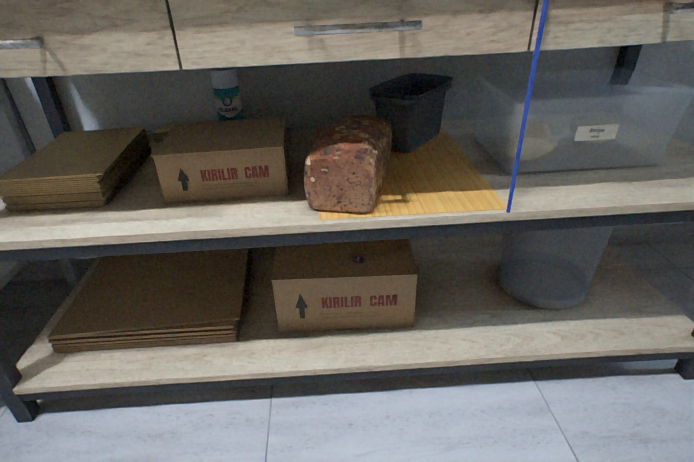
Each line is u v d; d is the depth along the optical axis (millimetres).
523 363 987
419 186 885
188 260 1239
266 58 635
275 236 791
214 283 1142
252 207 840
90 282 1168
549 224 804
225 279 1155
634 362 1081
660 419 949
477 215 783
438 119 1099
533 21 632
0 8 591
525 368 1078
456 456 894
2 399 1066
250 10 603
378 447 918
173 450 931
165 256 1261
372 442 928
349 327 1057
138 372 974
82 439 963
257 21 610
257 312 1129
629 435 920
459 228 800
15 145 1204
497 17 621
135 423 991
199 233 777
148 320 1030
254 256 1349
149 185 948
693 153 970
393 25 581
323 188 781
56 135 1195
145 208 855
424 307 1118
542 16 568
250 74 1187
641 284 1160
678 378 1037
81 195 862
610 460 876
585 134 872
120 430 978
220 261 1228
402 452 906
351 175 754
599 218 802
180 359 1002
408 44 634
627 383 1029
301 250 1065
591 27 634
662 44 1196
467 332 1037
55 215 845
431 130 1086
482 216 785
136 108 1219
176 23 607
